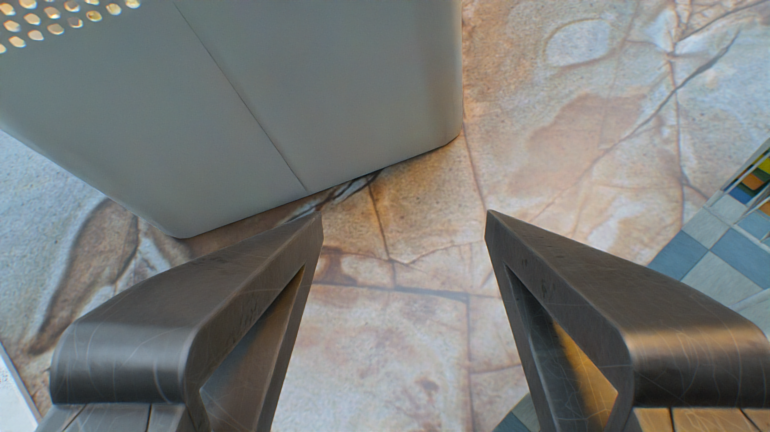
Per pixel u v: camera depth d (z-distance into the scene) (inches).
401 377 12.72
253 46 9.37
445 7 10.21
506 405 12.12
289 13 8.98
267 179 13.49
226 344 3.35
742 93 14.25
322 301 13.77
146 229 15.45
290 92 10.78
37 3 7.47
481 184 14.37
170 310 3.17
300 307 5.07
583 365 4.30
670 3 15.72
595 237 13.33
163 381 2.82
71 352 2.86
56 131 9.80
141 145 10.84
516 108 15.13
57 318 14.76
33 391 14.03
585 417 3.99
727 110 14.12
